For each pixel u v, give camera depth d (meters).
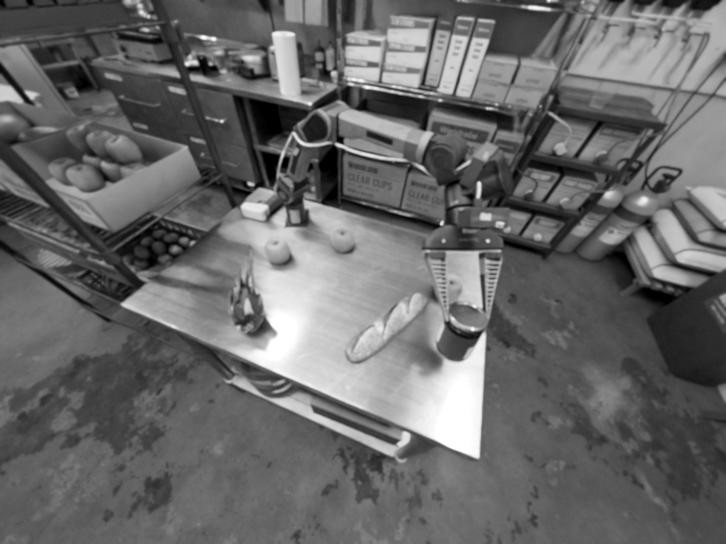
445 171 0.464
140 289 0.684
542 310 1.753
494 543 1.018
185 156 0.784
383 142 0.508
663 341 1.597
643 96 1.517
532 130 1.438
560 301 1.811
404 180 1.951
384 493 1.097
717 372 1.360
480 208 0.403
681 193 1.773
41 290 1.642
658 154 1.673
